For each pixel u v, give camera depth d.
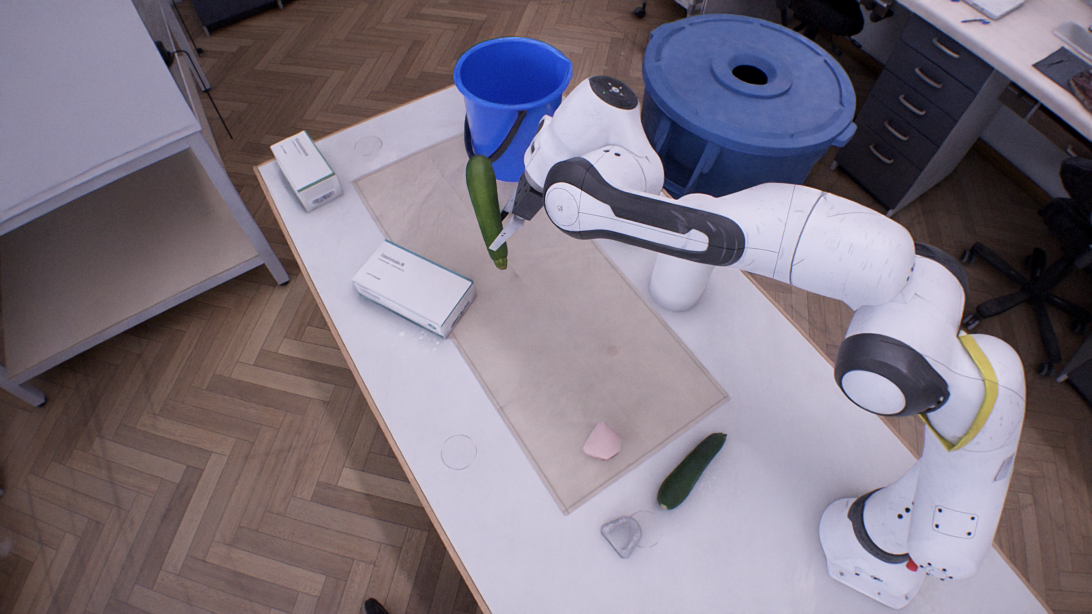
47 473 1.837
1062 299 2.195
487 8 3.408
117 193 2.255
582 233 0.693
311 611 1.658
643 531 1.015
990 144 2.784
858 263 0.548
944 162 2.429
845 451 1.098
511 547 0.997
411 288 1.208
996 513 0.635
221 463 1.897
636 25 3.339
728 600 0.951
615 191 0.651
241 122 2.831
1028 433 1.993
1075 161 1.616
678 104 1.654
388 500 1.853
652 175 0.733
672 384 1.172
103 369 2.070
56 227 2.154
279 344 2.153
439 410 1.134
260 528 1.786
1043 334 2.109
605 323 1.247
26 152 1.317
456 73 1.283
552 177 0.687
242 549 1.747
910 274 0.556
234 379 2.069
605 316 1.256
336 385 2.069
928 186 2.605
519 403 1.144
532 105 1.230
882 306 0.582
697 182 1.795
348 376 2.090
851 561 0.934
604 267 1.327
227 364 2.101
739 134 1.591
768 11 3.228
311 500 1.843
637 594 0.957
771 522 1.024
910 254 0.543
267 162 1.495
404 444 1.094
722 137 1.587
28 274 2.024
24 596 1.605
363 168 1.485
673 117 1.659
